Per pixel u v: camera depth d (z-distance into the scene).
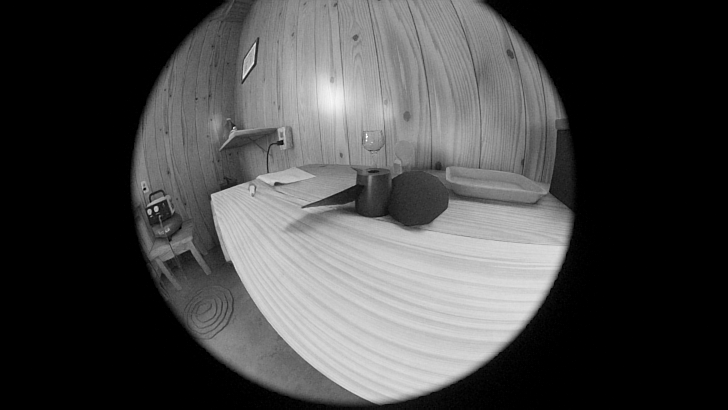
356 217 0.177
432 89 0.309
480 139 0.279
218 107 1.079
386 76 0.364
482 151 0.284
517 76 0.153
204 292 0.583
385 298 0.073
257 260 0.105
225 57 0.912
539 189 0.118
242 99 1.031
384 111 0.407
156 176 0.577
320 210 0.201
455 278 0.074
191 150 0.915
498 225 0.111
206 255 0.999
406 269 0.093
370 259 0.109
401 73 0.337
